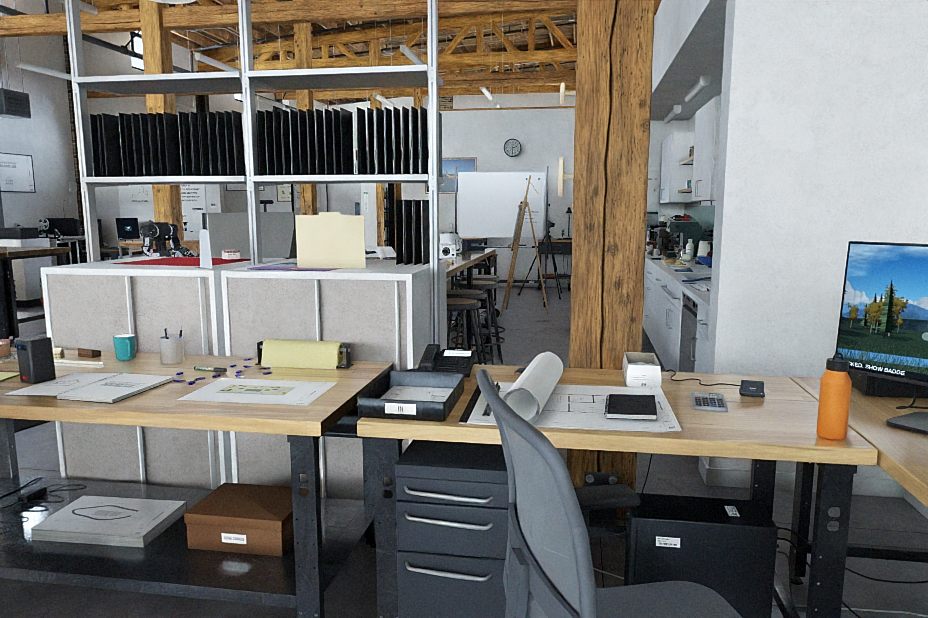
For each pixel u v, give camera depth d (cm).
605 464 287.9
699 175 569.9
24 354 229.7
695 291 405.0
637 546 204.6
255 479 290.6
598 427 185.3
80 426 301.1
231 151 311.7
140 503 258.8
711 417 195.2
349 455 283.8
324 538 240.8
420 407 191.2
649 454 374.1
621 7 259.3
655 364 244.9
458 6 712.8
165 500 261.5
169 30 782.2
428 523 190.3
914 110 293.7
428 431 188.2
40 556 228.3
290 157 311.3
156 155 318.0
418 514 190.3
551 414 196.8
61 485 286.8
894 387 214.4
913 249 186.5
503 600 190.1
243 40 294.6
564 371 250.2
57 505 267.5
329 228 285.6
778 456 173.5
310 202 1210.1
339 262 287.4
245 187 1555.4
